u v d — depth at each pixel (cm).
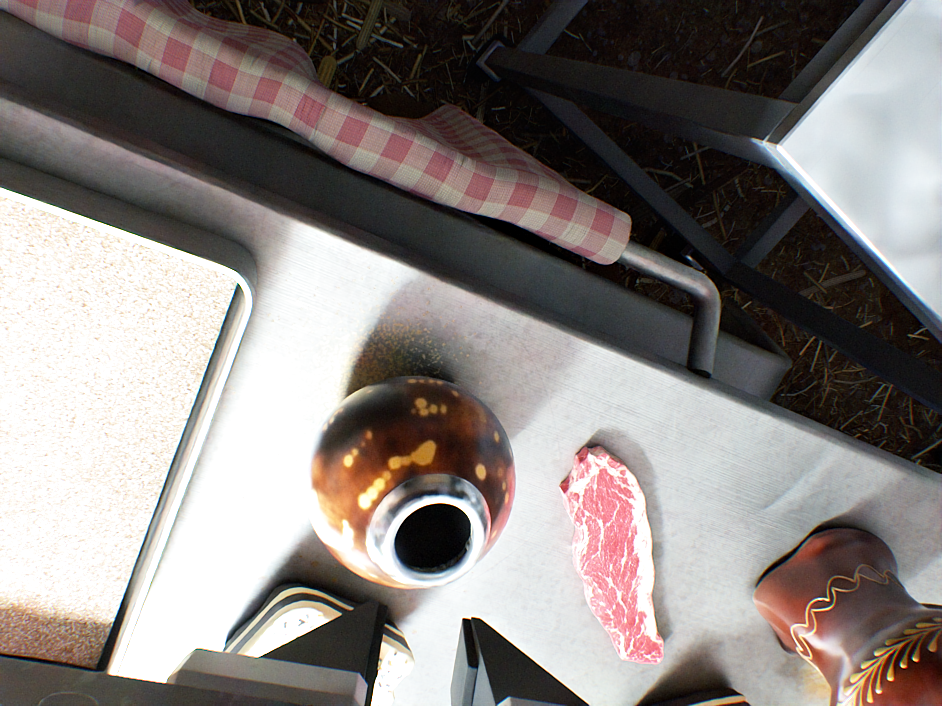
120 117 61.0
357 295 41.2
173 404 39.8
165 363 39.1
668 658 52.5
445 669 49.9
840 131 50.1
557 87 90.0
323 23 122.4
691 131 62.1
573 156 135.4
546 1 126.7
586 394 45.3
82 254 36.9
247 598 45.9
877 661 42.1
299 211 40.1
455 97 129.2
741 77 135.8
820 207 54.5
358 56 124.8
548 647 50.6
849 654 44.2
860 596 47.4
